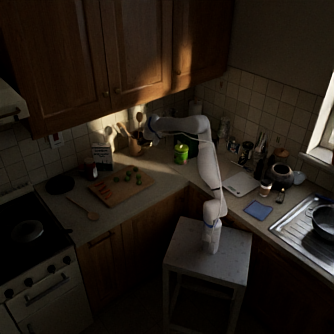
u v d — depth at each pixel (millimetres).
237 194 1910
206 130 1499
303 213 1814
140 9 1570
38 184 2009
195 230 1774
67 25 1375
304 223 1751
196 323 2205
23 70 1342
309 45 1725
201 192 1994
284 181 1881
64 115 1568
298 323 1810
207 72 2113
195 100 2420
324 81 1737
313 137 1945
